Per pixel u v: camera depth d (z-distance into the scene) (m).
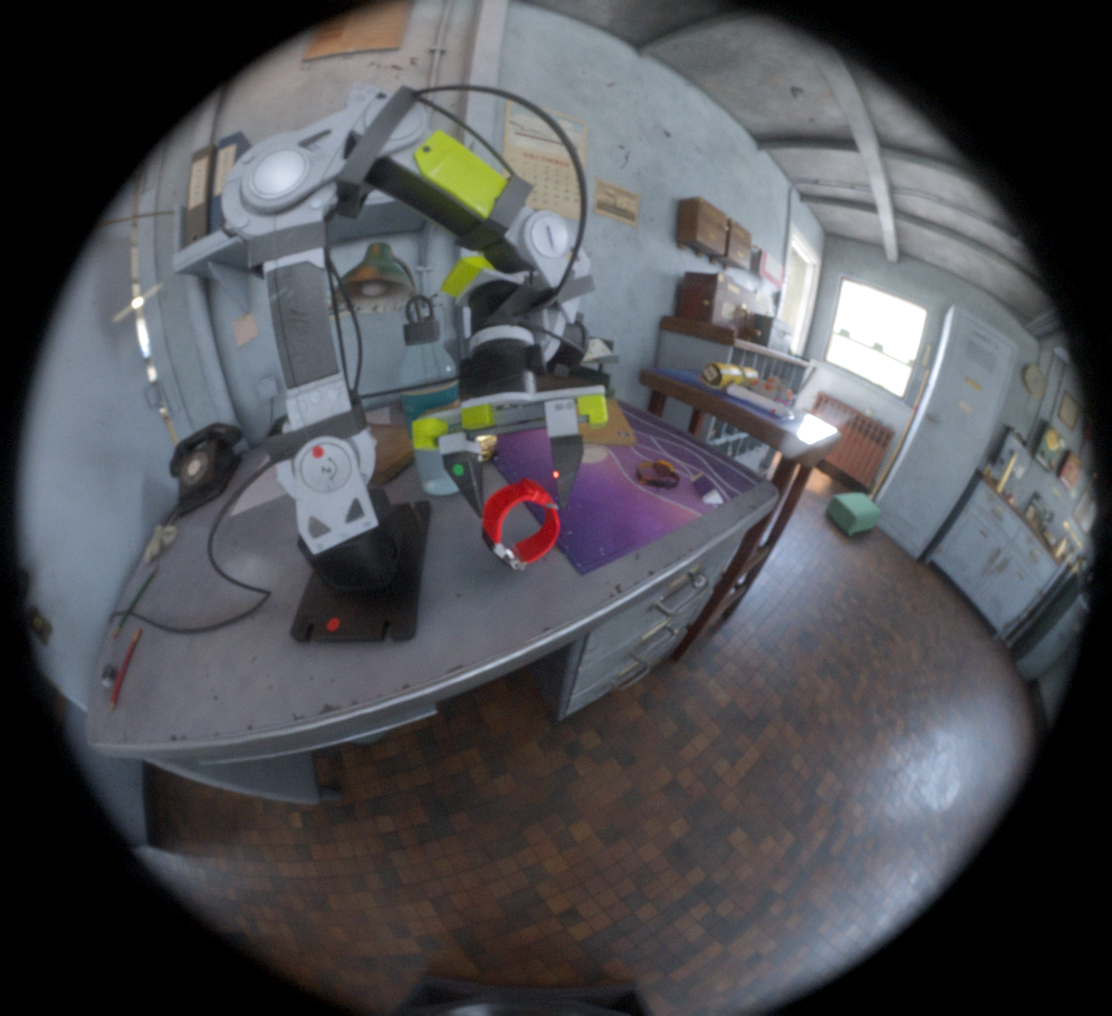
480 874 0.357
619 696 0.801
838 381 1.784
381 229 0.440
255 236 0.057
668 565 0.280
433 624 0.218
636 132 0.469
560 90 0.292
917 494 1.137
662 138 0.500
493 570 0.268
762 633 0.947
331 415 0.149
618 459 0.446
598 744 0.681
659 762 0.625
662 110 0.392
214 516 0.295
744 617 1.015
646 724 0.724
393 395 0.774
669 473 0.400
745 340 1.114
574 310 0.222
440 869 0.350
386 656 0.190
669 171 0.621
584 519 0.330
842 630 0.894
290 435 0.134
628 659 0.558
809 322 1.759
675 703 0.771
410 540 0.279
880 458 1.551
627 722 0.732
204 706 0.100
